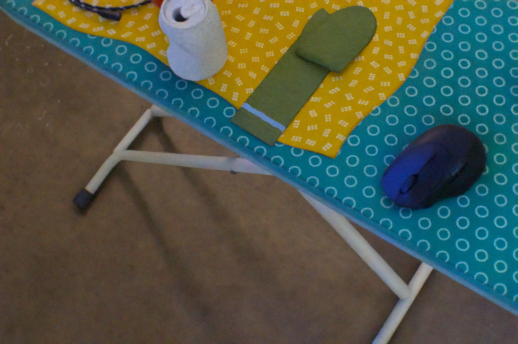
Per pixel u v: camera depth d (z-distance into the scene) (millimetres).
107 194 1849
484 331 1689
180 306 1722
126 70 961
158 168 1880
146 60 967
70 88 1987
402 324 1699
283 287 1742
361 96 939
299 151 907
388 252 1778
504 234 857
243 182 1862
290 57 963
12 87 1991
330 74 953
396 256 1773
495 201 875
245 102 935
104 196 1847
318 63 951
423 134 874
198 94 943
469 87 945
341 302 1724
